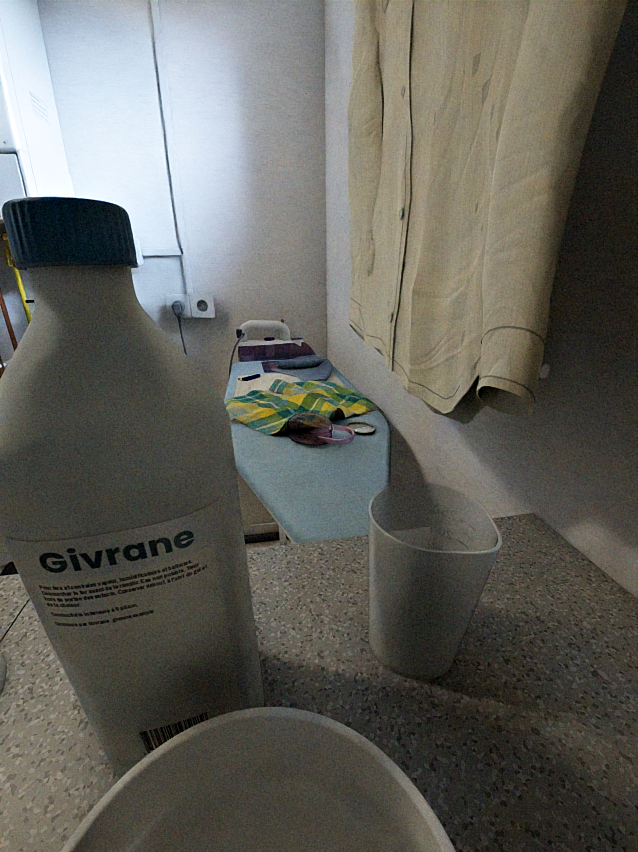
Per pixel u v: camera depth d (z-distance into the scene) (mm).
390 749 185
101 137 1075
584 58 150
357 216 505
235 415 722
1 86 787
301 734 133
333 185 1123
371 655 235
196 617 137
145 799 118
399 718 199
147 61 1024
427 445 624
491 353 237
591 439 306
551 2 158
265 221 1241
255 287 1316
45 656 235
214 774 137
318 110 1142
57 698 210
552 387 344
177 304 1231
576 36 150
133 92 1047
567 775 171
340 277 1133
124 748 154
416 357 358
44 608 121
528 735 189
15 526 108
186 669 144
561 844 148
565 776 171
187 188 1165
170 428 113
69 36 971
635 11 232
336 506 431
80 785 171
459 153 266
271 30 1044
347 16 841
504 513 431
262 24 1035
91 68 1008
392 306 401
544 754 180
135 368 111
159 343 121
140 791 116
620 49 246
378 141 441
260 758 141
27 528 108
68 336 106
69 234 99
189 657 143
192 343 1354
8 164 844
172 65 1038
